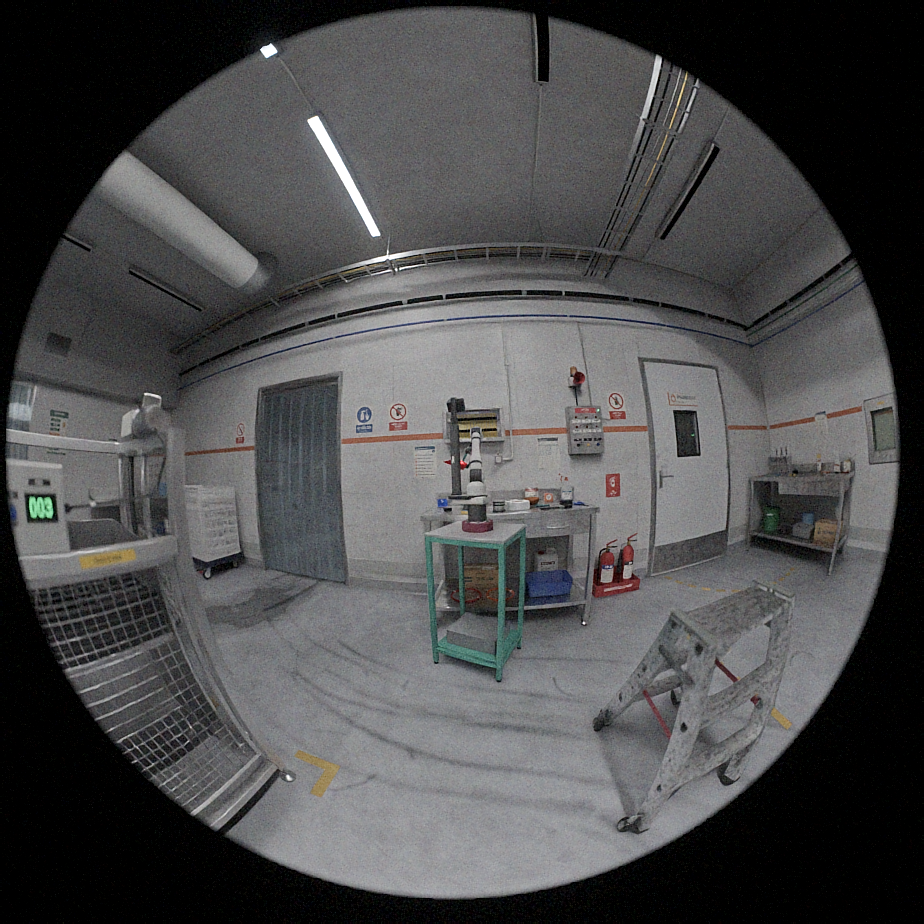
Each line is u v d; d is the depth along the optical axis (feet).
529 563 7.528
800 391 4.115
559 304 7.868
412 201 5.858
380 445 8.316
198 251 3.964
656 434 7.217
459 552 5.534
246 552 8.861
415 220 6.698
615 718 2.018
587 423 7.223
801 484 3.516
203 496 6.993
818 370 2.864
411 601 7.348
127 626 0.641
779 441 5.669
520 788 1.390
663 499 7.062
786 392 4.962
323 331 8.889
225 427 9.340
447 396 8.143
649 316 7.423
